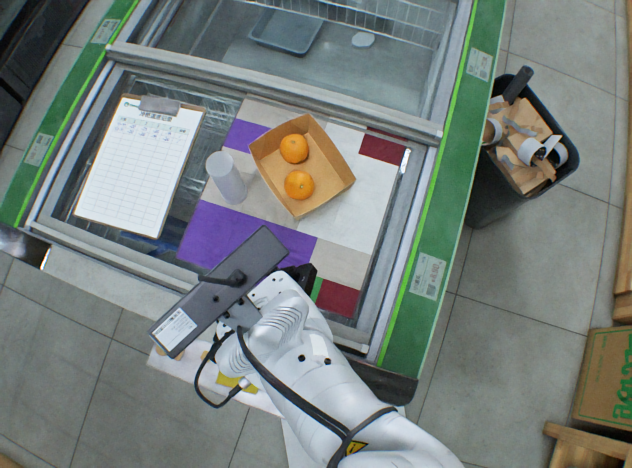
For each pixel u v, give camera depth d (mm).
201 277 324
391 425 306
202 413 1559
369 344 829
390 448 303
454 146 907
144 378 1593
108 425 1546
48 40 1982
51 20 1848
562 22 1986
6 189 1803
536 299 1641
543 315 1624
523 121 1305
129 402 1569
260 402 948
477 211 1544
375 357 819
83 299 1672
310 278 483
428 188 881
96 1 2068
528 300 1641
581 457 1350
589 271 1662
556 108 1853
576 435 1280
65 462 1505
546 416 1524
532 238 1703
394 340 810
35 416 1551
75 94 961
